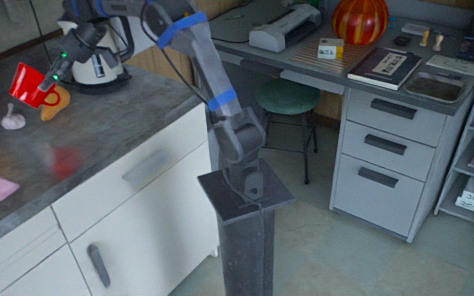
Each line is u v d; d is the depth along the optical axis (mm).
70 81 1473
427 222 2086
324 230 2070
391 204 1890
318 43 1858
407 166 1732
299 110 2047
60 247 1187
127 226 1371
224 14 2135
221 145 926
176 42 853
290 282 1861
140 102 1359
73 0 1048
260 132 931
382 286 1832
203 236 1775
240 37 1935
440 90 1551
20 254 1086
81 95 1402
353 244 2002
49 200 1090
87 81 1379
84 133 1246
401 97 1546
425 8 1960
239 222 1011
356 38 1779
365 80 1604
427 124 1581
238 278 1159
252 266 1121
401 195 1831
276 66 1778
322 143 2567
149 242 1497
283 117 2779
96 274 1342
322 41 1750
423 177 1719
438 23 1966
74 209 1170
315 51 1804
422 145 1641
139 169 1288
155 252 1548
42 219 1098
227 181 959
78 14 1063
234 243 1068
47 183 1092
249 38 1836
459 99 1508
